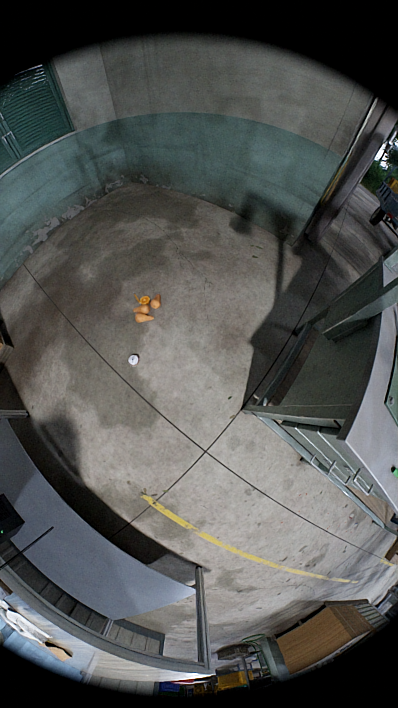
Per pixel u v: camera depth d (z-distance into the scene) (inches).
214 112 17.72
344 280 49.74
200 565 32.12
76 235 57.30
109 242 54.60
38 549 24.50
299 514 34.49
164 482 38.91
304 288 48.61
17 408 43.27
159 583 23.66
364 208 71.48
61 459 40.15
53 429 41.94
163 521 36.38
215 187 49.51
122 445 41.03
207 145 32.07
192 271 50.16
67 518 28.26
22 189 30.18
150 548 34.12
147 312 46.26
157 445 40.92
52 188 40.58
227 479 38.58
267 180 34.79
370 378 9.44
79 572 23.49
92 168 45.34
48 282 52.40
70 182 44.44
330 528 31.34
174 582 23.78
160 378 44.13
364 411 8.96
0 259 44.84
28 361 46.32
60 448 40.82
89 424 42.19
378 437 8.36
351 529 29.34
